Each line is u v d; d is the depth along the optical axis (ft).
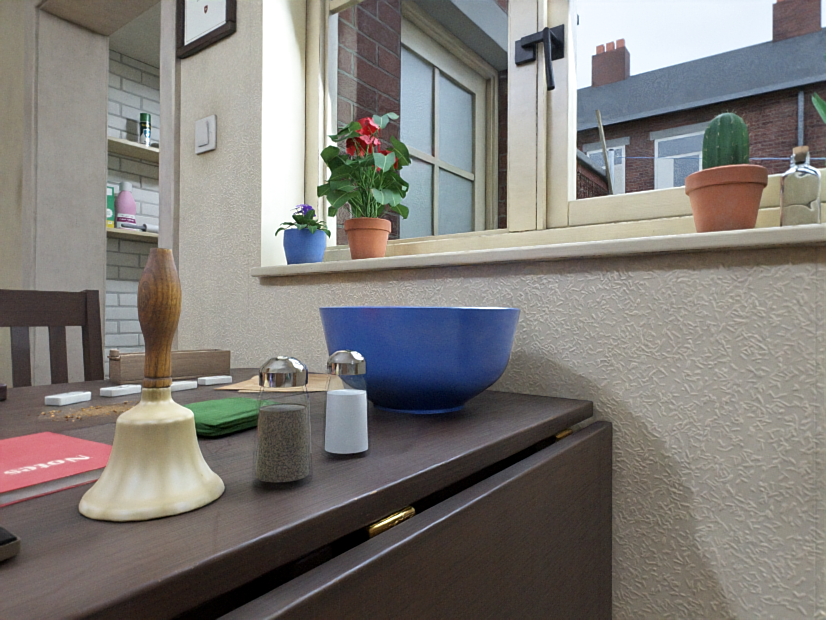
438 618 1.190
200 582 0.807
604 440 2.218
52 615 0.664
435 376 1.868
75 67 6.951
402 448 1.503
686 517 2.220
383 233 3.412
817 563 1.959
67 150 6.876
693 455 2.207
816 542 1.961
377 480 1.212
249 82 4.042
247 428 1.740
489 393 2.569
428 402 1.982
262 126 3.952
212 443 1.546
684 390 2.230
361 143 3.480
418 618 1.127
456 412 2.063
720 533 2.146
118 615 0.709
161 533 0.913
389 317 1.827
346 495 1.110
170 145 4.584
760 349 2.071
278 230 3.867
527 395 2.513
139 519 0.963
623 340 2.379
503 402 2.307
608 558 2.267
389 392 1.944
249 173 4.031
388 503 1.179
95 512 0.972
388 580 1.044
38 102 6.613
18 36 7.061
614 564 2.393
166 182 4.621
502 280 2.743
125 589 0.728
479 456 1.517
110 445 1.396
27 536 0.897
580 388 2.494
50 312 3.892
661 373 2.284
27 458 1.267
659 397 2.288
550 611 1.733
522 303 2.675
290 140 4.171
